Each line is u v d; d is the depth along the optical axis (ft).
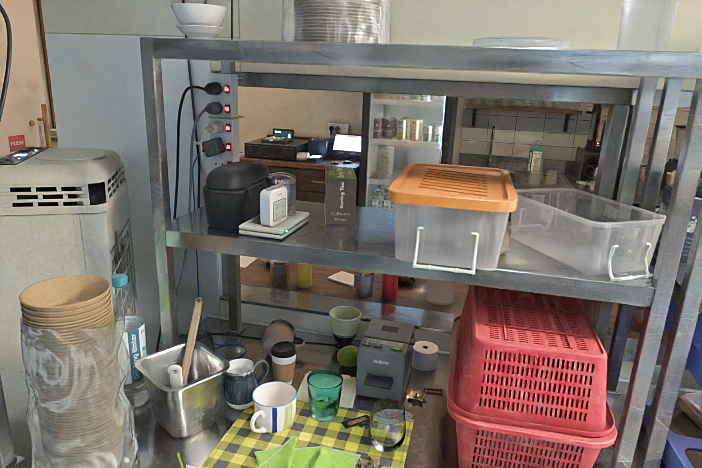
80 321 3.065
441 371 4.823
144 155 5.371
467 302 4.305
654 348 3.267
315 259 3.668
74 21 5.148
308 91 14.110
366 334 4.478
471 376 3.404
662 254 3.113
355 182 4.110
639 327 5.264
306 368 4.785
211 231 3.905
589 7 4.056
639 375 3.336
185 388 3.589
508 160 13.301
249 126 14.796
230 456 3.669
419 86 4.595
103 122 5.381
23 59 8.676
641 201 4.155
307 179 12.856
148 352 6.075
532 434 3.266
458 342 4.210
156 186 3.817
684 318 3.173
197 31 3.564
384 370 4.265
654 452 3.453
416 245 3.345
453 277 3.459
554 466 3.395
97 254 4.306
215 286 5.600
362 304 5.579
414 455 3.752
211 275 5.574
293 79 4.850
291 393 4.067
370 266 3.581
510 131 13.113
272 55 3.344
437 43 4.395
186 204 5.409
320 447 3.776
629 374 4.772
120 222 4.847
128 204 5.322
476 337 3.392
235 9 4.729
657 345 3.257
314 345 5.190
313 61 3.292
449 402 3.504
